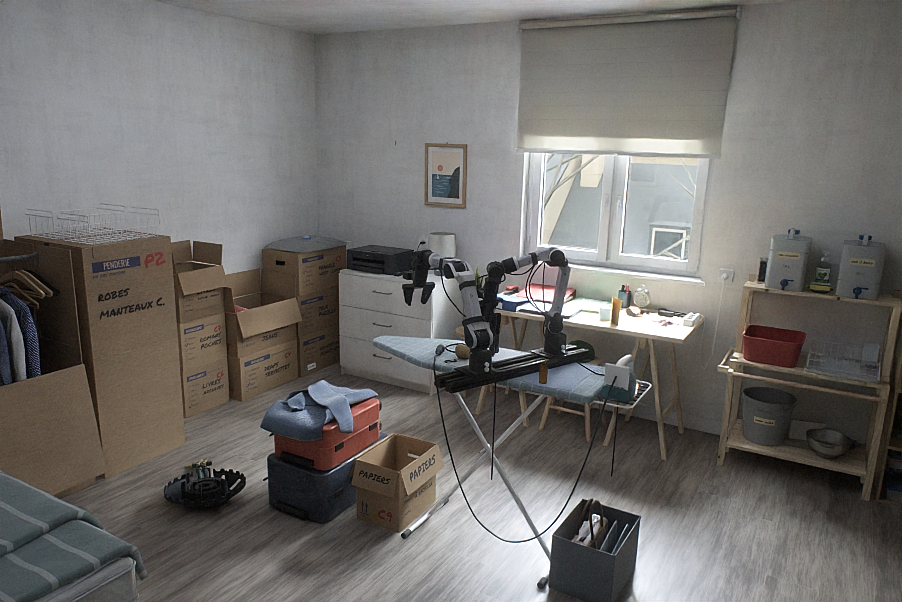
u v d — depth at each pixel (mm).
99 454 3398
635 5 3846
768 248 3928
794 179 3795
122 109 3979
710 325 4172
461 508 3346
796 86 3705
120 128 3985
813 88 3667
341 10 4219
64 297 3313
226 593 2686
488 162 4712
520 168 4602
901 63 3456
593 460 3883
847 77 3581
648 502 3444
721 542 3113
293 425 3134
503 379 2639
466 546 3035
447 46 4701
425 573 2840
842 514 3375
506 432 2947
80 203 3840
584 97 4248
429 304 4635
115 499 3351
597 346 4567
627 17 4000
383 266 4862
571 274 4562
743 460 3928
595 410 4607
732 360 3714
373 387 4931
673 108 3997
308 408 3313
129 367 3574
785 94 3738
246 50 4704
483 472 3712
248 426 4223
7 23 3392
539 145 4452
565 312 4072
